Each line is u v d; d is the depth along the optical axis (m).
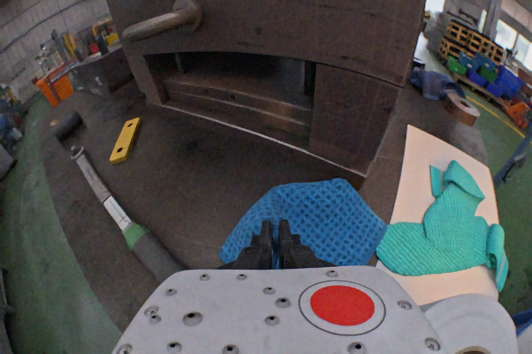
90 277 0.203
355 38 0.127
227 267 0.104
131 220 0.228
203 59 0.411
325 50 0.150
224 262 0.214
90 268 0.211
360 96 0.165
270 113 0.276
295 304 0.056
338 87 0.172
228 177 0.286
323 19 0.128
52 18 4.046
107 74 0.457
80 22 5.506
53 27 4.423
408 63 0.116
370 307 0.050
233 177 0.285
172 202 0.268
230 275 0.077
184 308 0.055
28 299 0.728
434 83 0.390
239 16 0.162
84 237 0.240
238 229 0.199
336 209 0.213
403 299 0.052
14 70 3.754
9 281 0.776
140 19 0.218
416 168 0.270
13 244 1.002
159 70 0.336
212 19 0.177
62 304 0.759
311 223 0.217
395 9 0.090
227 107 0.314
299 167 0.287
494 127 1.511
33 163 1.769
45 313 0.698
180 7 0.166
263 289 0.065
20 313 0.641
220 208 0.256
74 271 0.897
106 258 0.220
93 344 0.649
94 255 0.223
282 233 0.129
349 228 0.216
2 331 0.412
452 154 0.285
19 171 1.752
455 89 0.364
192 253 0.222
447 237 0.190
